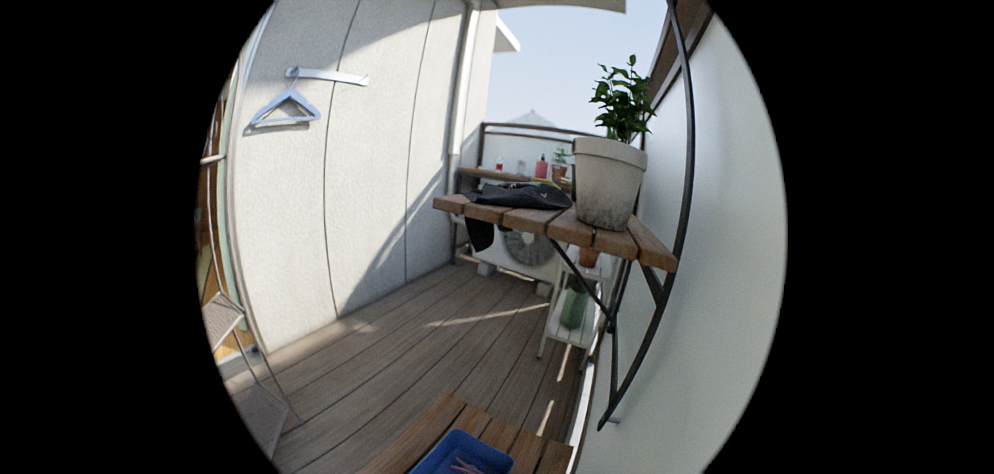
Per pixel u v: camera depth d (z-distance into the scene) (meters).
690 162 0.199
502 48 2.719
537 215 0.309
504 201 0.337
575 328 1.059
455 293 1.576
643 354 0.263
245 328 0.547
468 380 0.898
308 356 0.722
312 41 0.523
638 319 0.446
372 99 0.998
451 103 1.608
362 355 0.878
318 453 0.334
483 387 0.871
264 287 0.595
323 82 0.692
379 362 0.875
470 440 0.267
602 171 0.266
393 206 1.344
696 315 0.179
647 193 0.596
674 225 0.329
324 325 0.959
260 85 0.364
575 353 1.110
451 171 1.745
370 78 0.935
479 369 0.969
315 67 0.614
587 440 0.439
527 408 0.779
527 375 0.958
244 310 0.276
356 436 0.493
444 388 0.834
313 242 0.867
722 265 0.139
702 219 0.208
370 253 1.238
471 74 1.726
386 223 1.317
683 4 0.108
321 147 0.807
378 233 1.272
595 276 0.882
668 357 0.224
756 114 0.051
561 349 1.141
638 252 0.234
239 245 0.446
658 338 0.289
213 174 1.039
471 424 0.342
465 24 1.433
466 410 0.372
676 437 0.105
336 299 1.036
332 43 0.634
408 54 1.100
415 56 1.154
